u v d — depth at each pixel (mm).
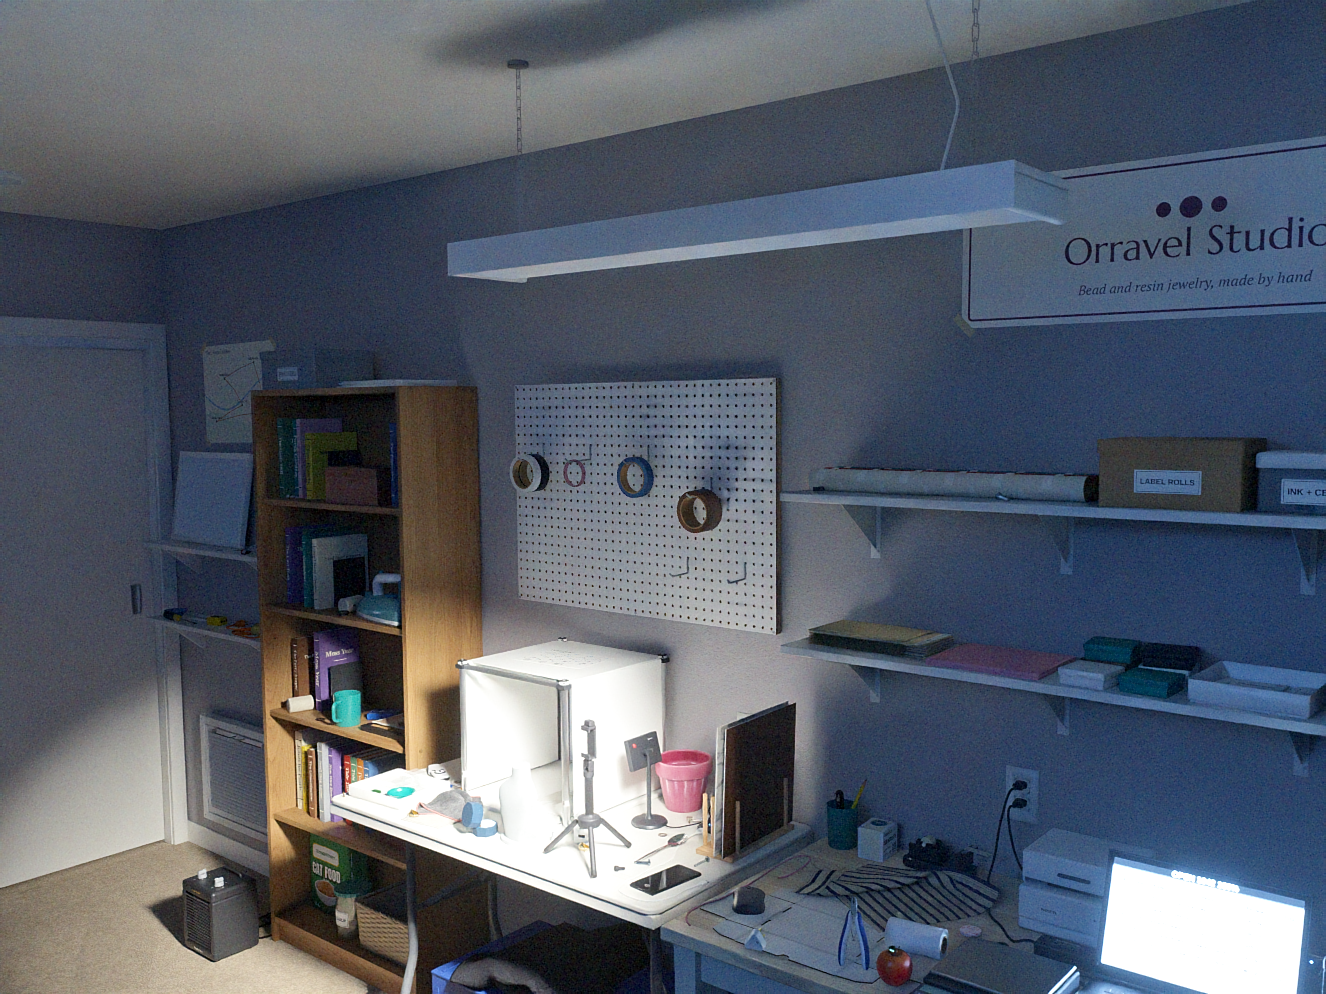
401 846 3448
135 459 4545
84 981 3560
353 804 2944
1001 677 2196
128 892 4218
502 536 3403
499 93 2617
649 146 2950
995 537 2435
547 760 3214
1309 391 2045
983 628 2467
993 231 2390
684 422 2911
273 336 4083
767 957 2106
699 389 2873
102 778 4505
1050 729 2389
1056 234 2308
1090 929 2125
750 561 2812
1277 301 2066
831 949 2128
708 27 2176
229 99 2648
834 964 2071
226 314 4267
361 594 3744
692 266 2890
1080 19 2149
